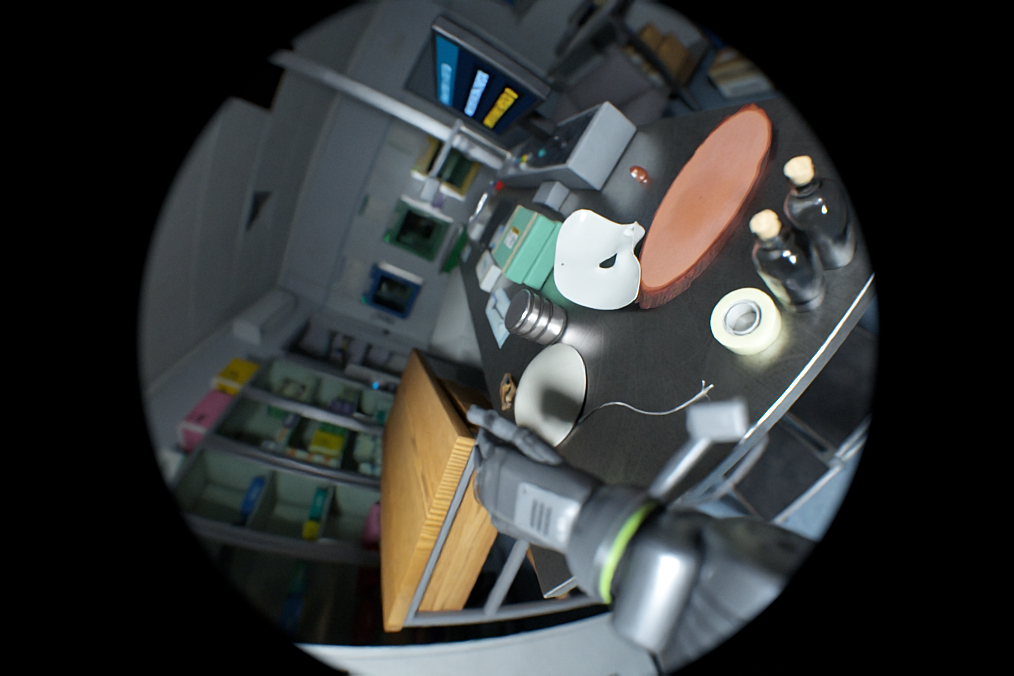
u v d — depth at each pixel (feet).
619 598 0.323
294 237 10.037
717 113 0.991
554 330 1.515
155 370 4.831
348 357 12.937
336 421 5.890
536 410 1.307
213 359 6.428
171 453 3.470
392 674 1.417
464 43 1.266
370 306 11.733
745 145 0.806
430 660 1.604
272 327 8.556
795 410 1.543
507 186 3.904
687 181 1.024
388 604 1.608
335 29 5.779
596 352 1.248
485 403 2.588
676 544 0.305
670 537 0.319
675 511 0.389
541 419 1.282
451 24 1.198
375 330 12.378
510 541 5.526
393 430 3.605
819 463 1.651
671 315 0.959
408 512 1.877
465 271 4.492
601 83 4.510
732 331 0.714
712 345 0.786
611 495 0.430
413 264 11.890
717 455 0.664
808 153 0.623
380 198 10.274
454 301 6.380
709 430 0.386
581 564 0.382
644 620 0.286
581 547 0.391
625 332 1.134
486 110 2.164
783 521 1.995
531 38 7.285
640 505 0.405
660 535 0.325
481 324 2.808
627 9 4.585
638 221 1.279
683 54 4.474
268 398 5.298
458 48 1.315
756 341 0.622
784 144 0.699
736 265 0.784
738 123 0.848
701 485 0.686
